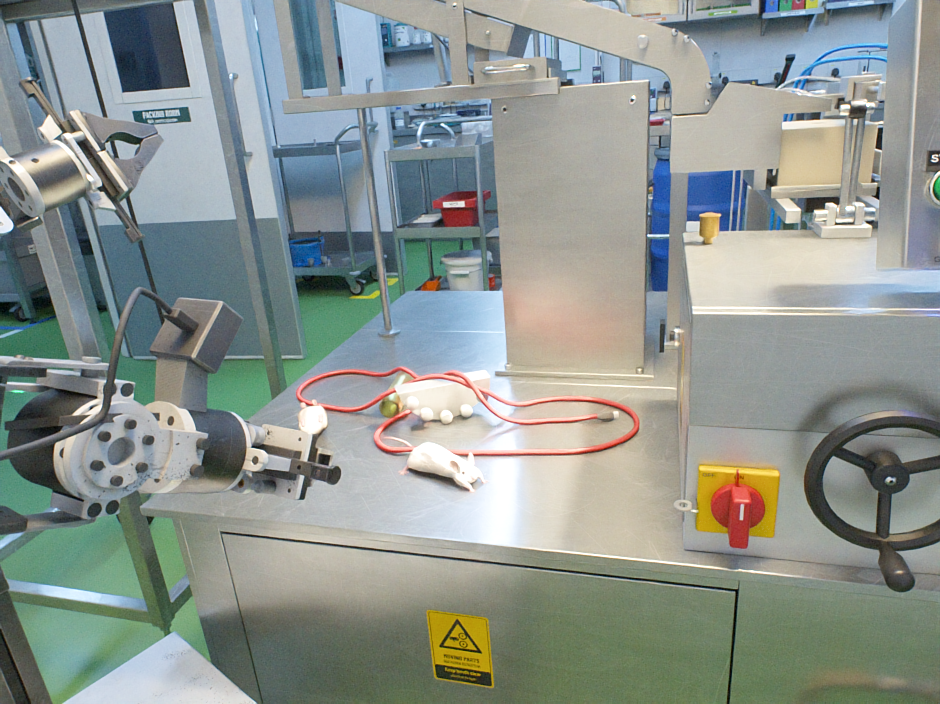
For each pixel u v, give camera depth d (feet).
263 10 13.335
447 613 2.355
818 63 3.260
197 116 8.922
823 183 2.809
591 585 2.154
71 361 1.191
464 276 10.293
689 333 1.910
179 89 8.819
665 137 15.238
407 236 10.003
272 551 2.469
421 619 2.399
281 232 9.313
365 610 2.455
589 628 2.219
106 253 9.904
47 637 4.907
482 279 10.420
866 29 15.263
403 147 10.321
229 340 1.400
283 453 1.474
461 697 2.489
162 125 9.050
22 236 14.709
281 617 2.585
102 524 6.250
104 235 9.801
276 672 2.710
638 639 2.184
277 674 2.713
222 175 9.161
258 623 2.631
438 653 2.437
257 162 9.010
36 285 12.998
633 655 2.212
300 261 13.609
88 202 2.176
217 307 1.369
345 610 2.482
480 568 2.246
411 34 17.853
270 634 2.636
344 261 13.041
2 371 1.044
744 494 1.805
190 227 9.519
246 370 9.760
